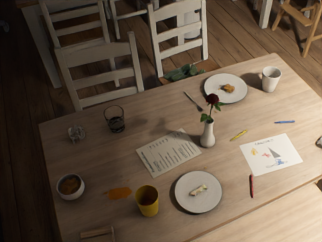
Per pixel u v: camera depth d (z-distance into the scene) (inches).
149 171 44.38
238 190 43.17
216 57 109.95
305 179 44.78
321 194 56.32
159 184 43.20
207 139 46.49
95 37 84.96
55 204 40.37
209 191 42.56
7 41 111.56
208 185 43.15
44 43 84.16
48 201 71.71
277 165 46.14
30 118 88.36
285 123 51.64
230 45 115.08
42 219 68.76
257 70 60.20
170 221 39.78
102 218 39.53
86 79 58.68
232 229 51.37
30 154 79.95
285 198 55.52
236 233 50.95
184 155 46.47
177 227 39.31
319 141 48.85
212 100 41.63
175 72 75.89
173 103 53.41
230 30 121.64
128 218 39.74
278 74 54.98
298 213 53.71
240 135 49.41
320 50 116.13
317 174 45.41
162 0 134.91
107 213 40.01
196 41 76.13
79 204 40.59
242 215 41.46
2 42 111.11
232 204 41.75
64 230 38.18
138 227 39.03
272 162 46.45
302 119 52.41
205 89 55.07
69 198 39.38
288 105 54.42
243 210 41.25
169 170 44.75
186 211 40.79
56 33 77.01
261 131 50.28
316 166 46.33
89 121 49.96
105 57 57.44
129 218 39.74
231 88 54.97
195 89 55.91
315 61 111.52
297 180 44.61
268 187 43.68
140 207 37.73
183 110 52.46
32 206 70.62
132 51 58.53
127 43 57.37
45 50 85.72
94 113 51.12
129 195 41.87
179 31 71.69
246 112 52.84
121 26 120.33
